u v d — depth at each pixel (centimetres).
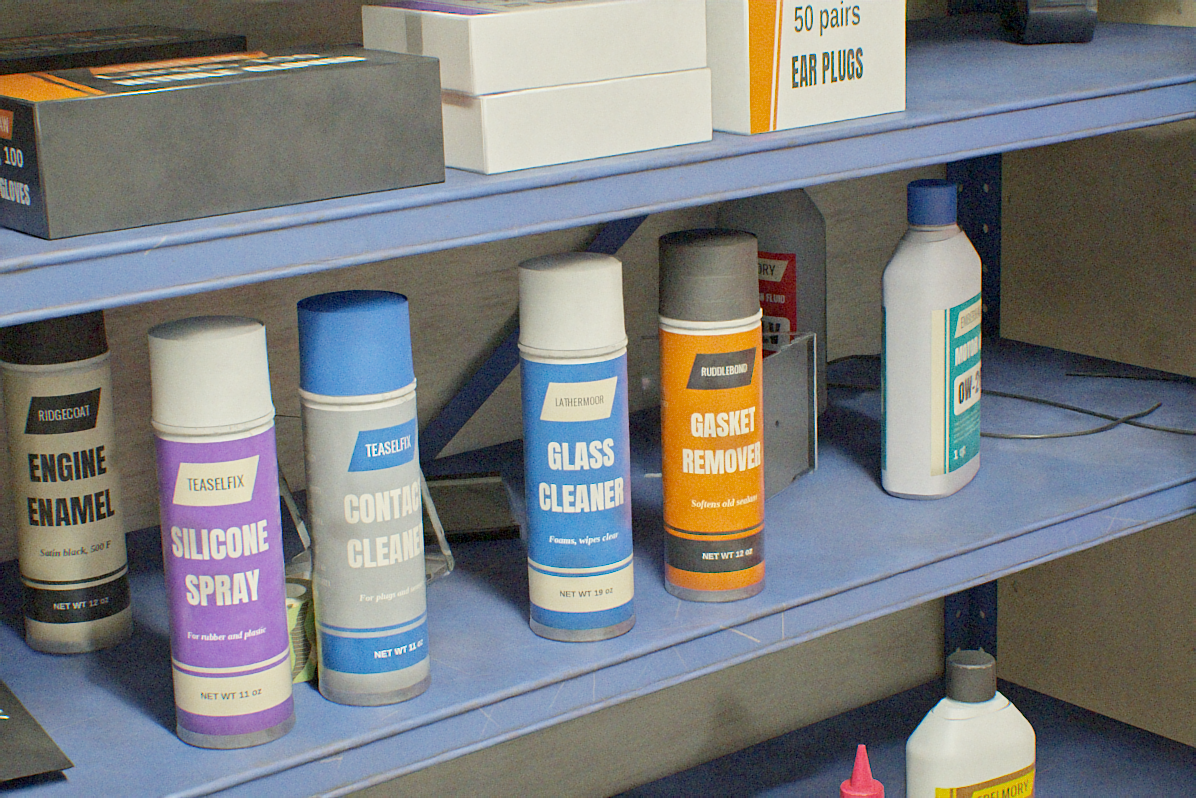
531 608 147.9
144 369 173.0
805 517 169.5
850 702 227.2
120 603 148.3
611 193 137.4
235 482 127.9
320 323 131.8
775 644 152.5
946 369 169.9
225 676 130.4
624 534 145.9
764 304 192.7
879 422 193.8
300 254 125.0
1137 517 174.0
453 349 190.1
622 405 144.1
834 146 148.0
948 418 171.0
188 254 120.8
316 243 125.5
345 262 126.5
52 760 127.4
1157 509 175.3
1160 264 212.6
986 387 203.7
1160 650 220.9
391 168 130.2
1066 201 219.9
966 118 154.9
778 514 170.4
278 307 179.2
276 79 124.9
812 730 218.8
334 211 125.6
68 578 145.8
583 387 142.0
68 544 145.3
